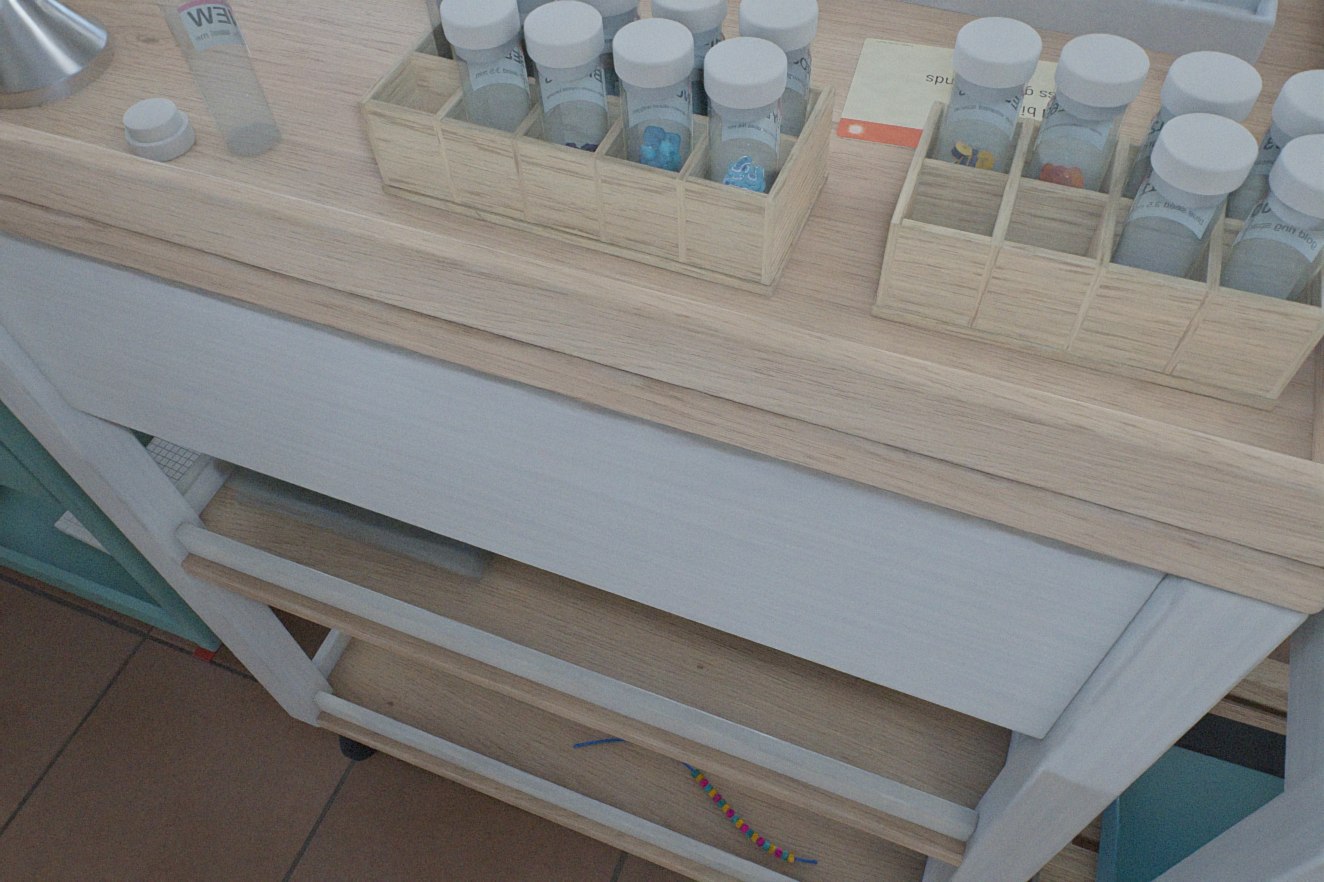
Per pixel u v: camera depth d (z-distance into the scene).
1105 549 0.333
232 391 0.531
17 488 0.903
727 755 0.678
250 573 0.767
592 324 0.347
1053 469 0.316
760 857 0.951
